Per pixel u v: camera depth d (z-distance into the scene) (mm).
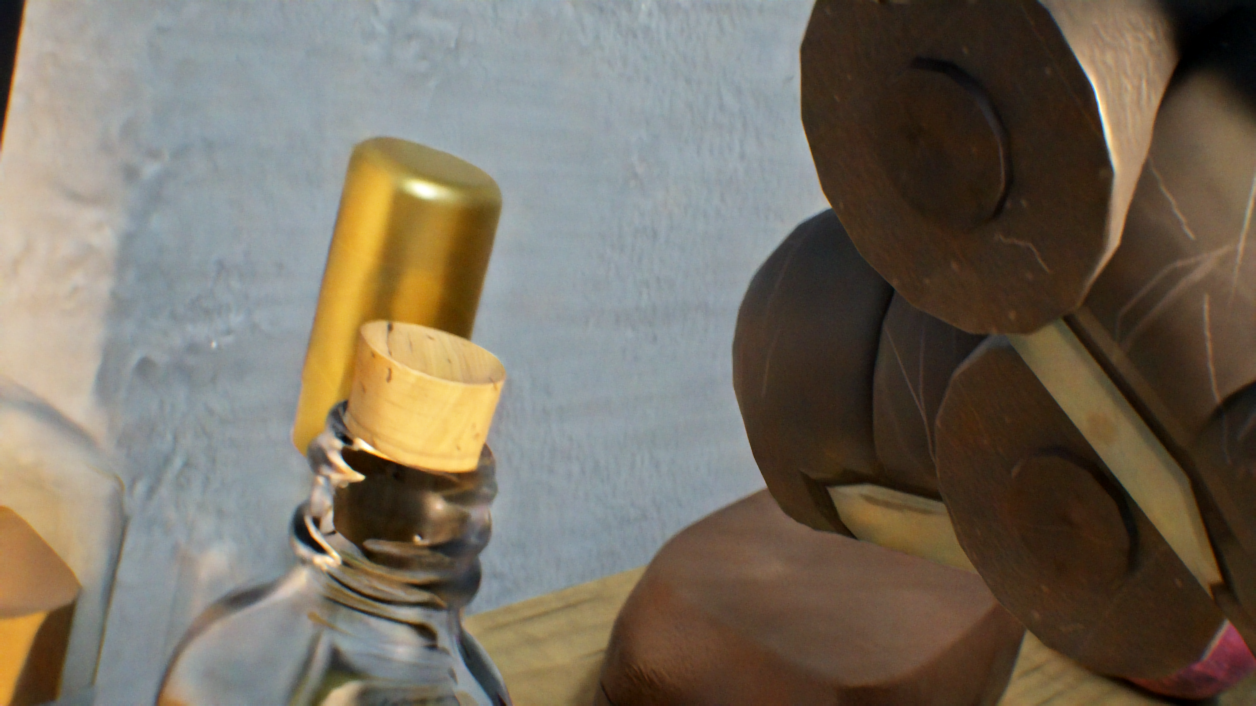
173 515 312
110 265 280
